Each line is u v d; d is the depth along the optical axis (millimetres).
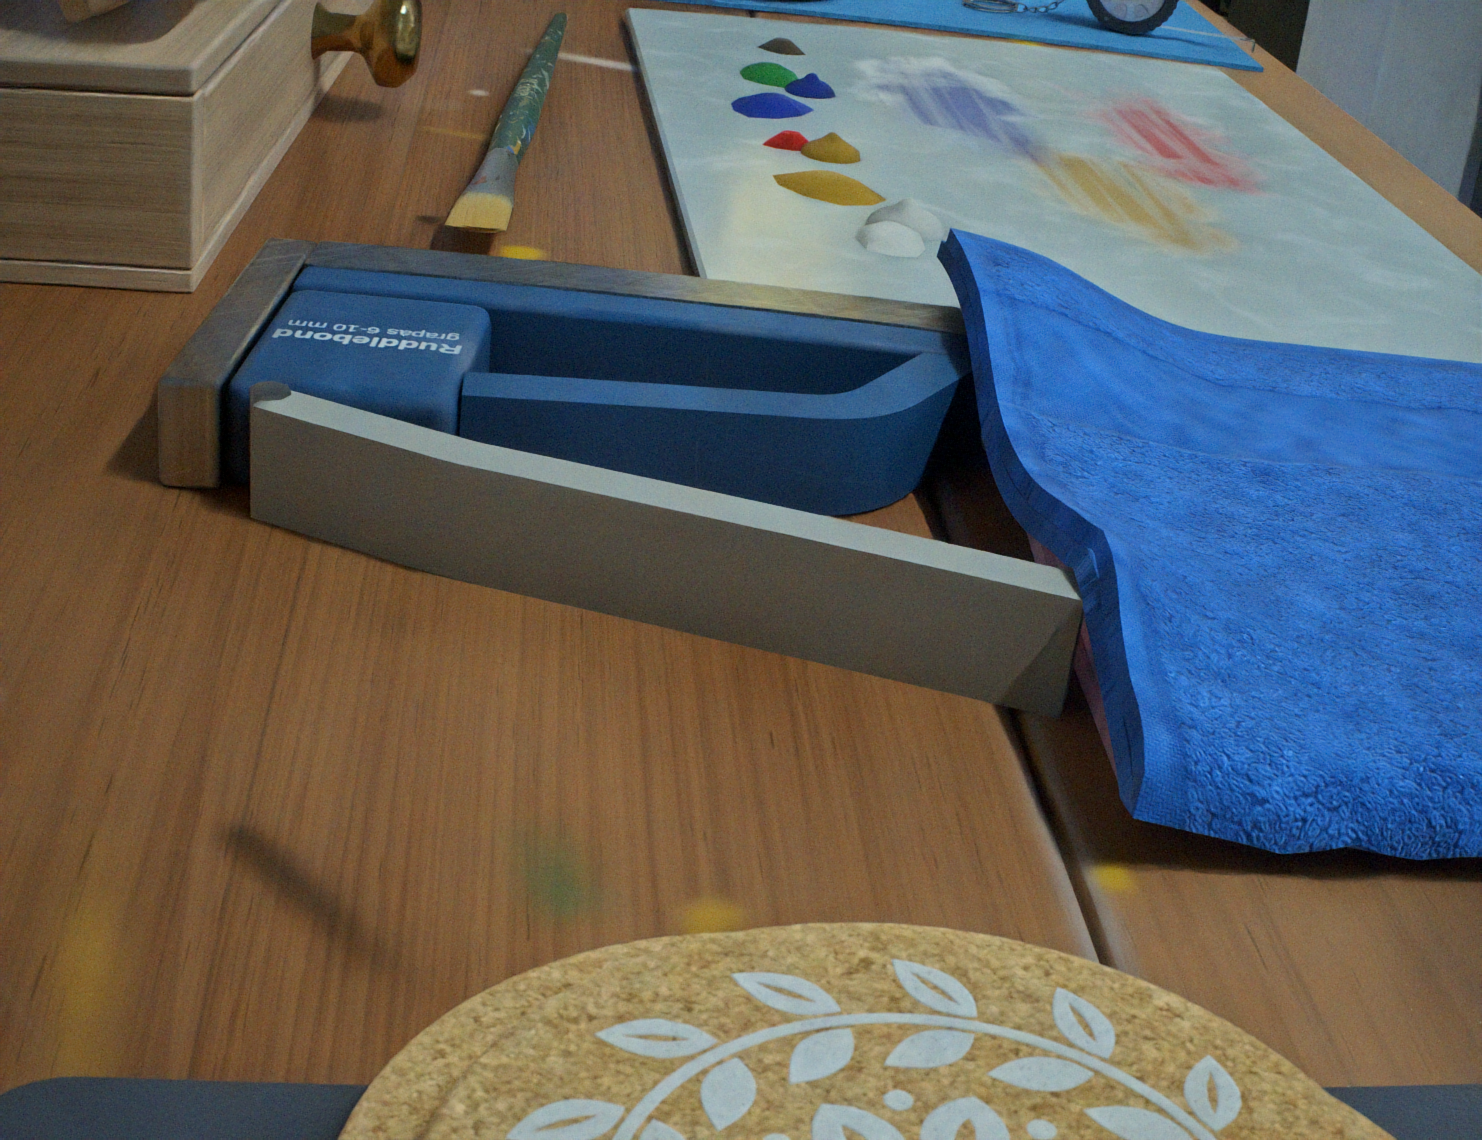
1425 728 324
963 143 647
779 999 217
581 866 292
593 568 353
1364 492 407
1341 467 417
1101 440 403
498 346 427
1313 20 2765
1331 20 2700
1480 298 578
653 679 340
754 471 394
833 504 400
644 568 351
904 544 344
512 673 336
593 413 384
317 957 267
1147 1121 207
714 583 349
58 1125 228
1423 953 298
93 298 461
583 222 547
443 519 356
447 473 352
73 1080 235
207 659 328
